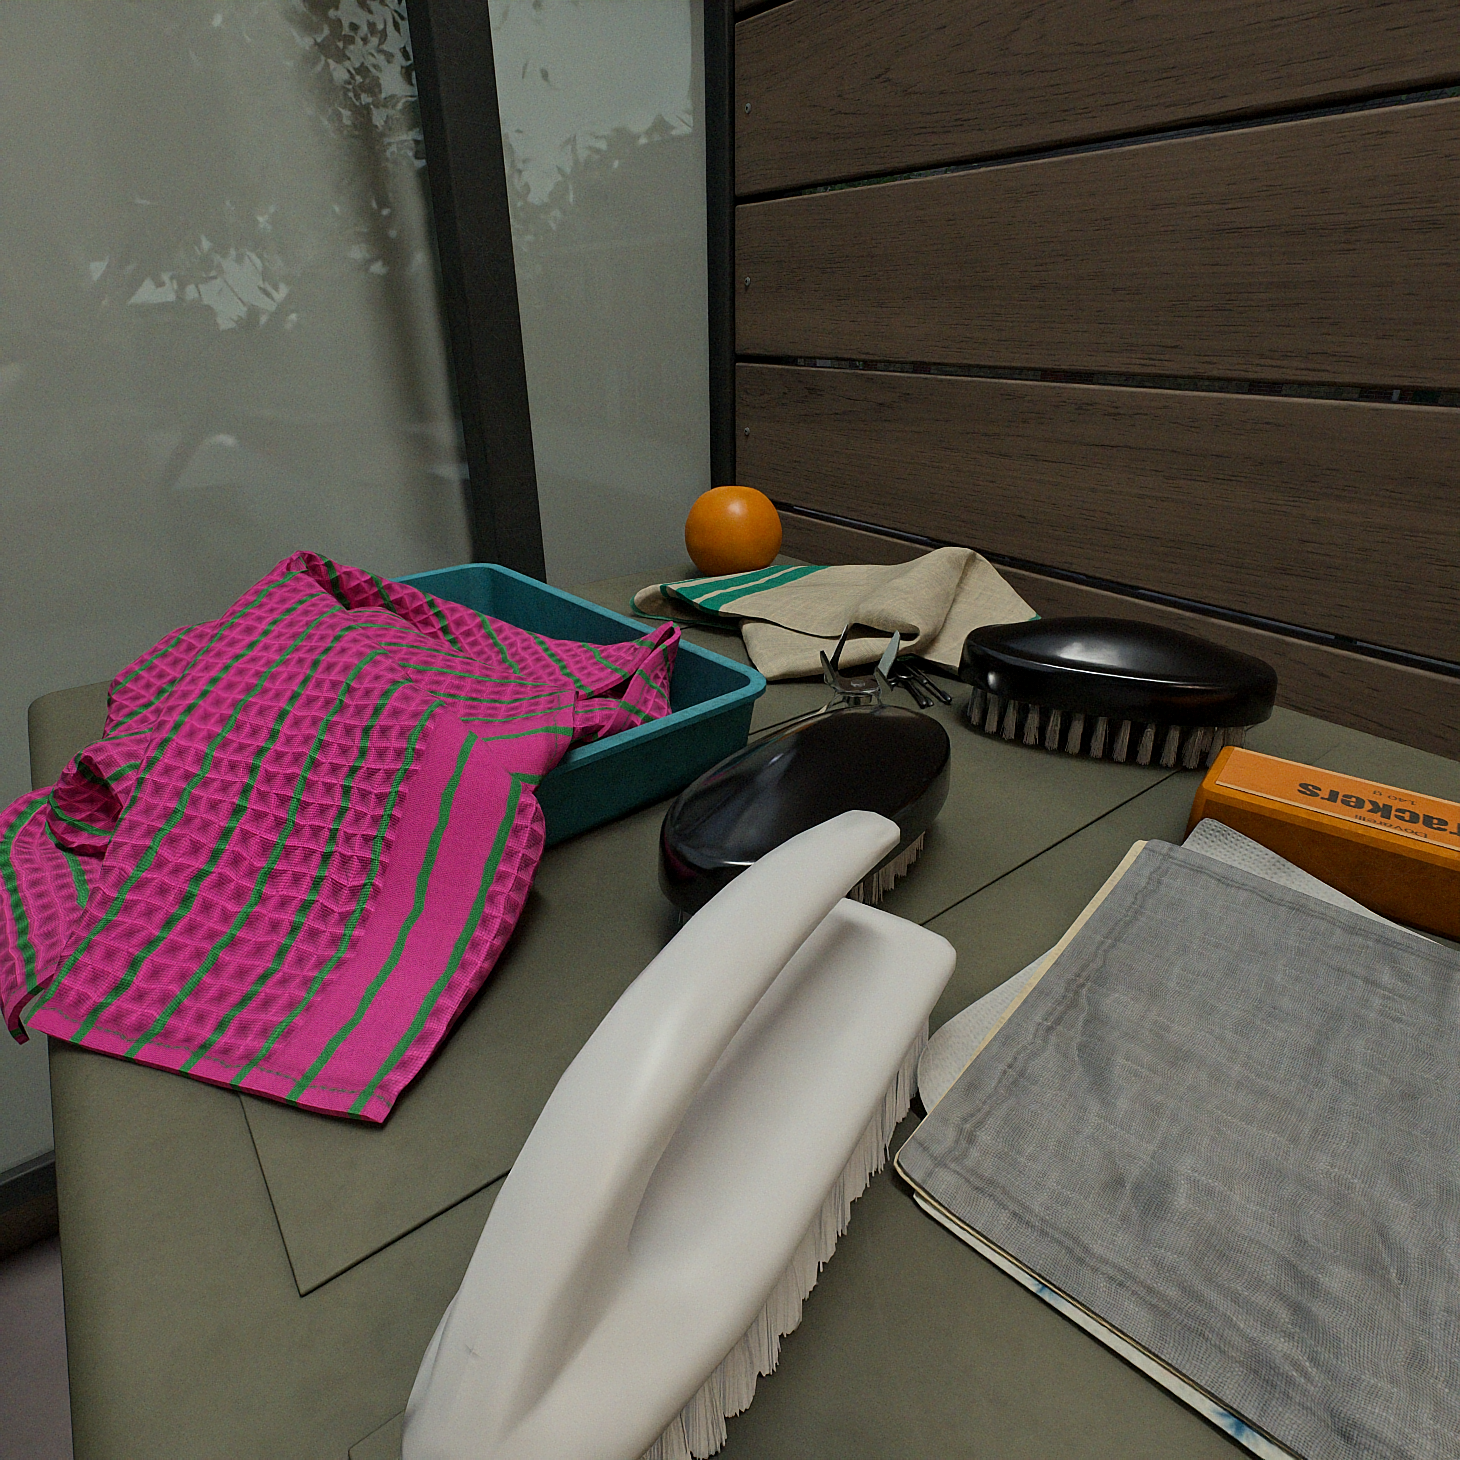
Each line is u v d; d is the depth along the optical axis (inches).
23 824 12.81
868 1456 5.84
